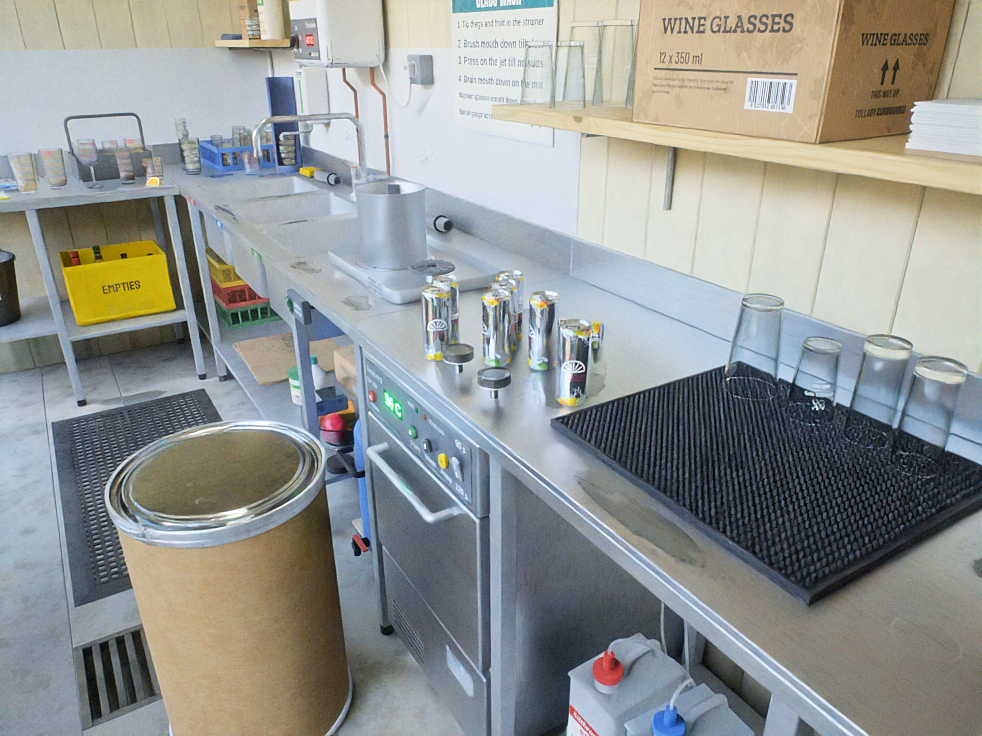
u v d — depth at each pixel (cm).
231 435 159.5
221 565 132.3
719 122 101.7
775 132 94.6
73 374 309.5
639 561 84.2
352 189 277.7
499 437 108.5
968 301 103.9
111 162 313.0
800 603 76.2
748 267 136.0
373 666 183.7
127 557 138.3
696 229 145.2
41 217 333.1
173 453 152.6
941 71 100.2
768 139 95.2
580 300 165.0
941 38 96.3
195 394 324.9
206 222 301.1
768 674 70.2
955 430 108.0
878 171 83.3
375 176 258.2
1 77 307.1
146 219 356.4
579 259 177.0
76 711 171.7
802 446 103.8
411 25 226.1
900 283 112.0
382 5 238.4
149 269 320.3
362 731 166.4
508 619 127.0
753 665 71.7
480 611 130.0
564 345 112.9
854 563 81.1
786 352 131.0
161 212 358.9
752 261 135.2
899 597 76.9
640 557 83.8
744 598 76.9
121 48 326.1
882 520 87.0
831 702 64.8
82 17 314.7
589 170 168.9
